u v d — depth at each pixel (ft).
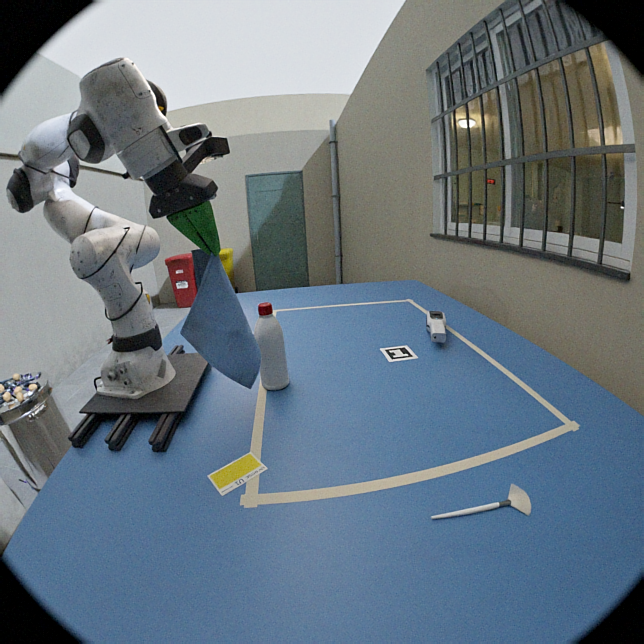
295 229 15.788
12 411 2.641
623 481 0.935
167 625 0.595
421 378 2.248
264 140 13.739
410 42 4.134
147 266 14.484
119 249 1.588
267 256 16.114
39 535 0.756
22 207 1.286
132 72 0.718
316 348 2.891
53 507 0.954
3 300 4.807
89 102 0.699
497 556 0.840
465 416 1.749
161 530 1.017
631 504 0.786
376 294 4.752
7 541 1.945
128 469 1.352
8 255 4.909
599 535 0.734
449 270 4.792
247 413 1.924
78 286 8.510
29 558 0.607
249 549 0.985
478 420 1.693
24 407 2.838
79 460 1.340
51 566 0.635
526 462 1.289
